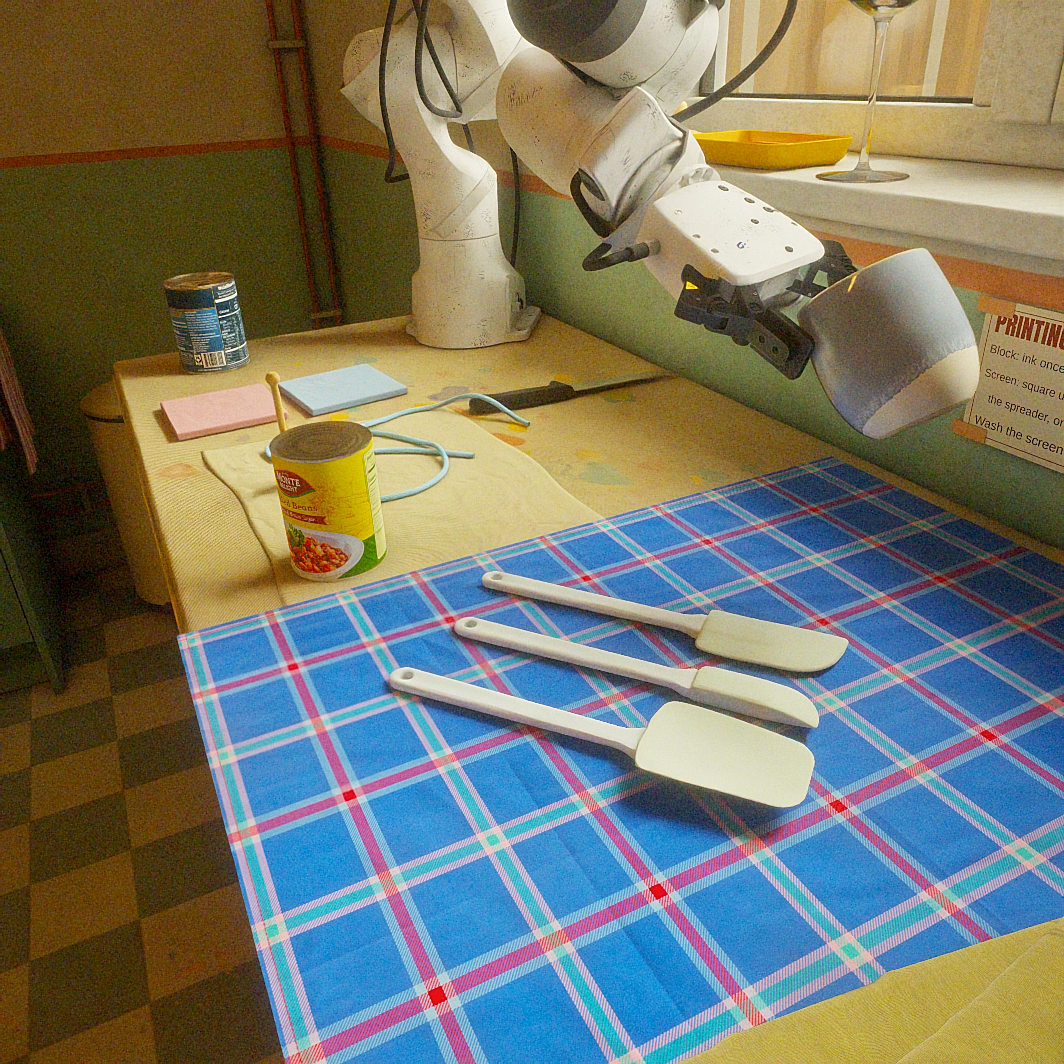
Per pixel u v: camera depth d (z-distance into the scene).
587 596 0.622
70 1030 1.285
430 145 1.086
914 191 0.711
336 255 2.419
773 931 0.389
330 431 0.674
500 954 0.385
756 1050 0.339
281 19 2.135
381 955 0.387
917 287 0.510
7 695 1.991
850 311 0.519
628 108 0.581
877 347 0.513
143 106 2.083
